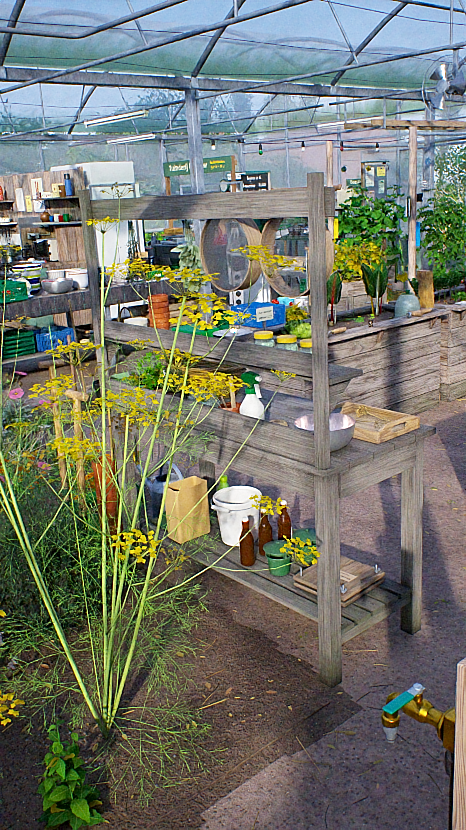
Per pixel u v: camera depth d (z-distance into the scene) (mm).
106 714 2305
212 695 2561
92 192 9371
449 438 4964
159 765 2267
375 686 2567
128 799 2141
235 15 4101
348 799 2105
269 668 2686
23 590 2787
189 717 2465
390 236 10391
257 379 2573
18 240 10809
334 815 2055
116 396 1744
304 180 31710
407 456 2603
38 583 2299
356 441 2553
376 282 5536
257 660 2739
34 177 10068
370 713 2441
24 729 2447
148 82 7122
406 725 2378
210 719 2448
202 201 2497
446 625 2895
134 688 2626
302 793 2136
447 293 6345
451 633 2842
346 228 9901
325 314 2189
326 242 2218
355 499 4095
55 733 2033
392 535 3655
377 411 2771
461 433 5049
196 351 2670
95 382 6209
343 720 2415
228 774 2219
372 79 9006
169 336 2773
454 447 4794
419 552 2777
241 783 2184
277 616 3023
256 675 2652
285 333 5106
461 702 1117
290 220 14501
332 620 2506
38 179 9998
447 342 5653
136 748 2209
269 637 2886
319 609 2525
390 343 5159
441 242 8327
